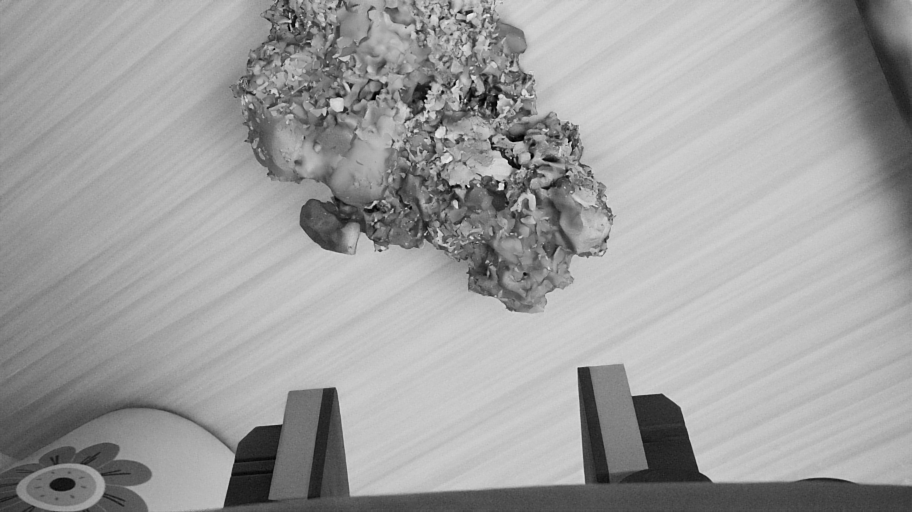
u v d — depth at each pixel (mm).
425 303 474
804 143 405
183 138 500
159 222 514
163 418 523
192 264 513
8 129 535
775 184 411
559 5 426
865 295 408
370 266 479
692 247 427
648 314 439
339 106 428
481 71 431
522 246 421
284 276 496
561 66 431
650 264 435
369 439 498
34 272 548
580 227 412
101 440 510
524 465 473
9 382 569
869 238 403
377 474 500
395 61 425
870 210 401
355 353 491
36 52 520
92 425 524
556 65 432
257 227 496
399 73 426
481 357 469
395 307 479
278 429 260
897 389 411
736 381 432
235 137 490
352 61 425
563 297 451
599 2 421
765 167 411
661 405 257
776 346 424
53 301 547
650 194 429
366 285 482
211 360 520
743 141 412
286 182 486
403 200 432
